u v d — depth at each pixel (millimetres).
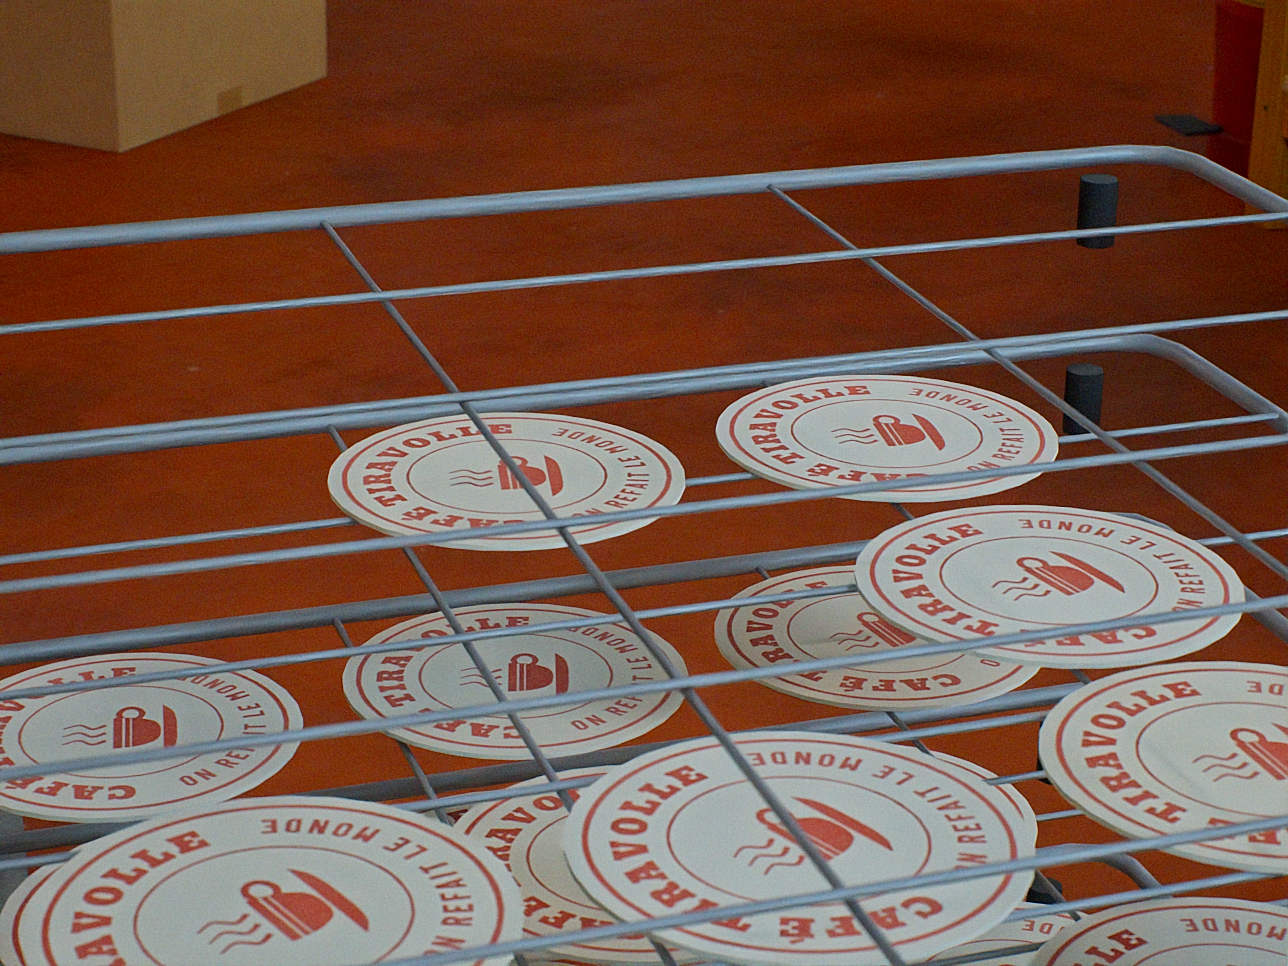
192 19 3895
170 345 3074
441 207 774
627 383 642
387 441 764
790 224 3534
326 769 2159
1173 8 4755
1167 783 585
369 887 541
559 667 771
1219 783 585
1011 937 756
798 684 763
